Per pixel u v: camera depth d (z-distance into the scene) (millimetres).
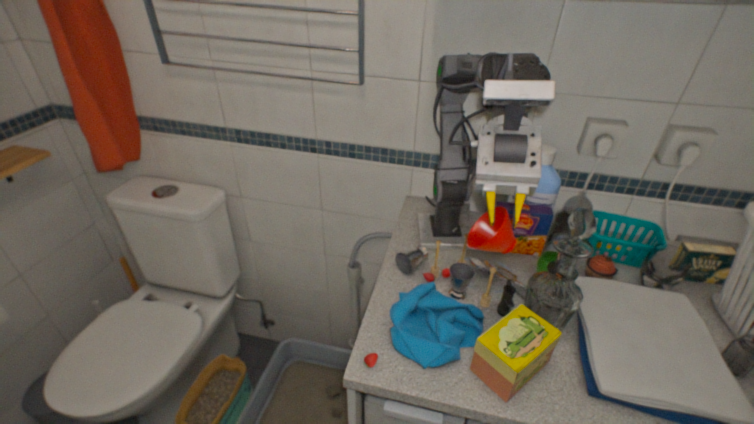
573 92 979
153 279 1529
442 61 904
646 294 869
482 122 1072
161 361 1259
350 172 1258
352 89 1104
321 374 1673
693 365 730
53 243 1465
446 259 1013
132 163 1455
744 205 1039
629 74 932
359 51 998
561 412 700
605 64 931
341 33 1028
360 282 1502
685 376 712
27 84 1305
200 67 1132
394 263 997
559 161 1083
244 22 1071
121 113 1324
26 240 1374
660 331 788
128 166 1468
